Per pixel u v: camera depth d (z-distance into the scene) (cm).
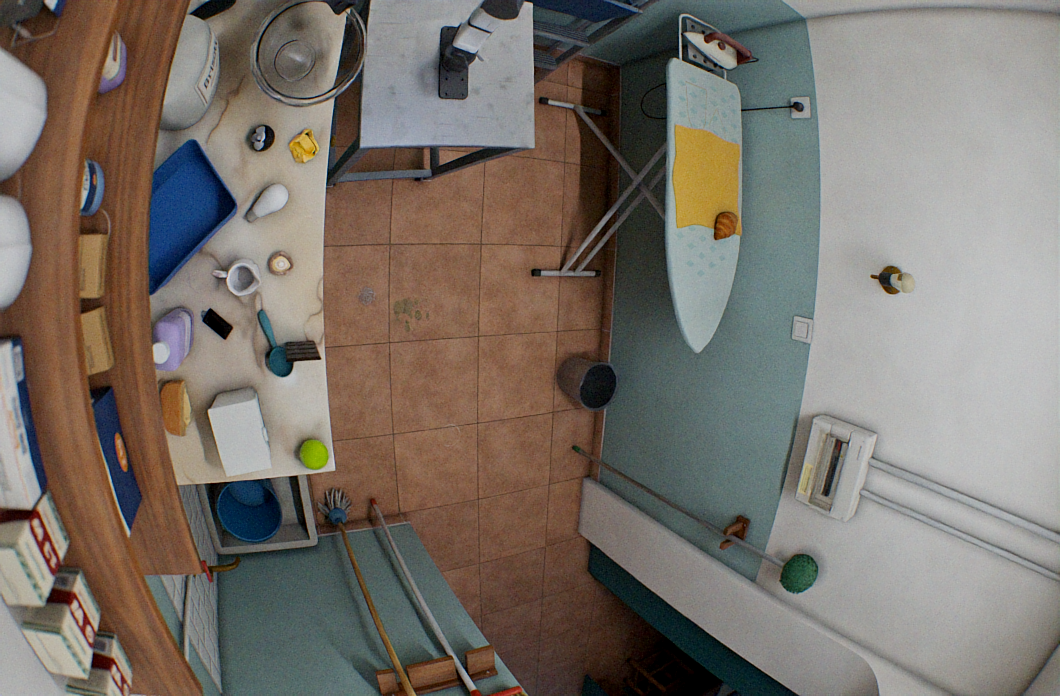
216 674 98.0
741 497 182.4
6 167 17.3
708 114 150.3
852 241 132.6
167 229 80.5
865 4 97.2
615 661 340.0
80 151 24.0
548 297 237.6
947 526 100.4
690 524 208.2
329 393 195.5
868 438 125.7
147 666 33.7
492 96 108.5
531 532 264.2
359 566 179.4
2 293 19.1
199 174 81.6
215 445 96.4
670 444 218.3
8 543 16.8
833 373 144.5
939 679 89.0
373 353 201.9
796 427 159.0
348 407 200.9
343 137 174.2
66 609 22.5
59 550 25.2
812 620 145.3
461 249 211.2
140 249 50.7
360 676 121.2
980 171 84.6
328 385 194.6
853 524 135.8
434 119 103.4
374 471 212.4
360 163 180.7
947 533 101.5
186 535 61.2
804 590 152.0
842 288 138.6
